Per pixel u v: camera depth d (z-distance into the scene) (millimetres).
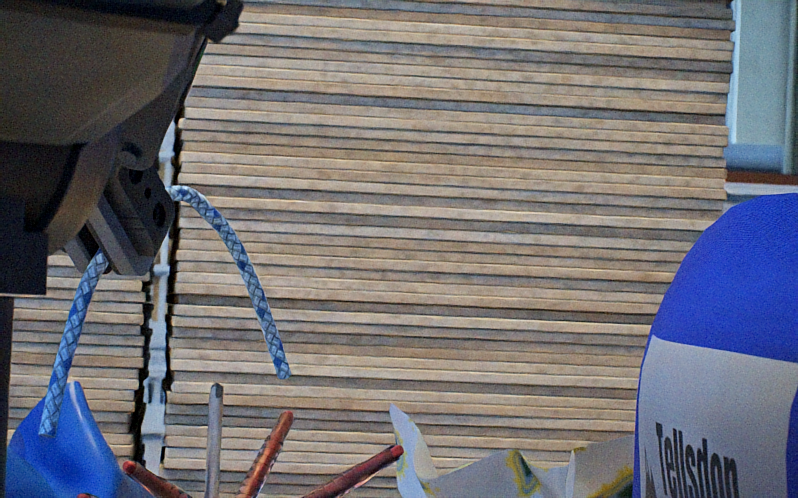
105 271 621
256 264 1132
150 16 380
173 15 384
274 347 698
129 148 571
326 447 1134
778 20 14096
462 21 1145
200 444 1128
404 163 1141
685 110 1156
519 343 1146
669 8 1156
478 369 1143
